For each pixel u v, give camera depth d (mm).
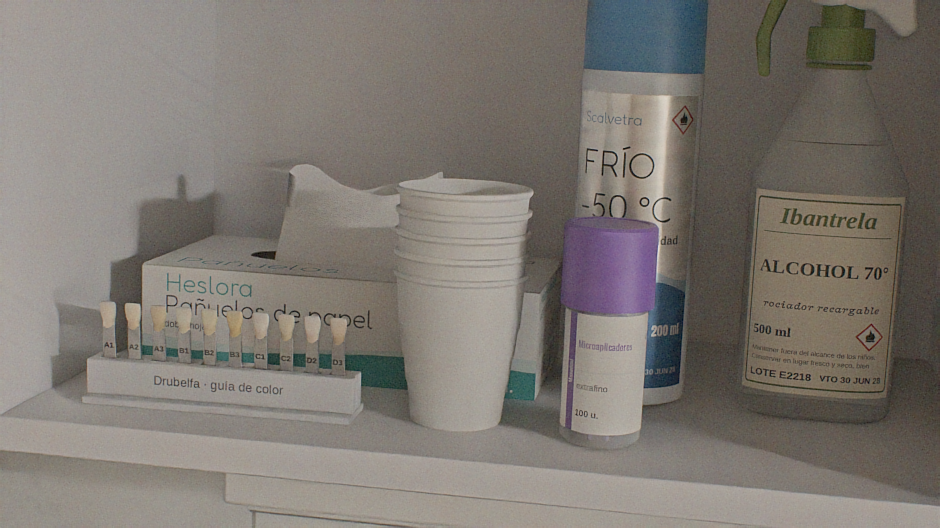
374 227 811
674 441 696
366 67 935
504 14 912
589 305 663
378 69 933
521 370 759
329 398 706
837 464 669
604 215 743
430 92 929
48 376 744
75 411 705
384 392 765
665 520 656
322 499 686
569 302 671
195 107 924
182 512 1017
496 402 704
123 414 703
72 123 751
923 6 865
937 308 876
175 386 718
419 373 696
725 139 899
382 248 811
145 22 835
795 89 886
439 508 675
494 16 914
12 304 700
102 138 789
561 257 931
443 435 690
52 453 690
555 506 665
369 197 811
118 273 823
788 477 647
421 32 924
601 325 665
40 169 719
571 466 649
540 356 775
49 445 690
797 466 664
